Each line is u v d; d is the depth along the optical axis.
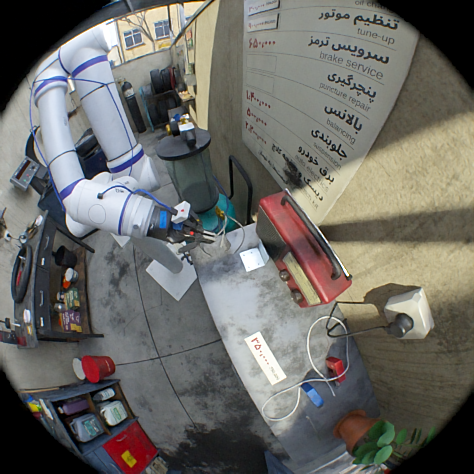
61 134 0.182
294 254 0.326
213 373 1.034
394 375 0.202
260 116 0.418
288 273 0.395
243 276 0.460
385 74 0.079
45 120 0.117
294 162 0.385
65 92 0.133
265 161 0.527
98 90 0.203
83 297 1.040
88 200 0.219
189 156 0.469
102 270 1.370
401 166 0.146
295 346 0.372
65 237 1.353
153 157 2.205
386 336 0.244
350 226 0.299
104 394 0.611
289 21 0.107
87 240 1.525
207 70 0.594
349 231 0.306
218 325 0.398
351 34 0.062
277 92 0.294
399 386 0.175
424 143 0.094
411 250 0.171
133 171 0.479
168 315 1.235
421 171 0.117
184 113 1.761
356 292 0.333
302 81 0.213
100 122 0.286
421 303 0.142
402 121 0.108
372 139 0.167
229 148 0.849
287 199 0.333
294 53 0.173
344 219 0.309
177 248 0.356
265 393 0.311
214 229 0.841
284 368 0.344
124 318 1.179
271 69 0.255
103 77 0.184
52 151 0.179
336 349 0.360
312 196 0.377
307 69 0.182
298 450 0.192
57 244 1.170
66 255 1.029
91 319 1.117
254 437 0.719
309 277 0.302
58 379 0.416
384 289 0.244
